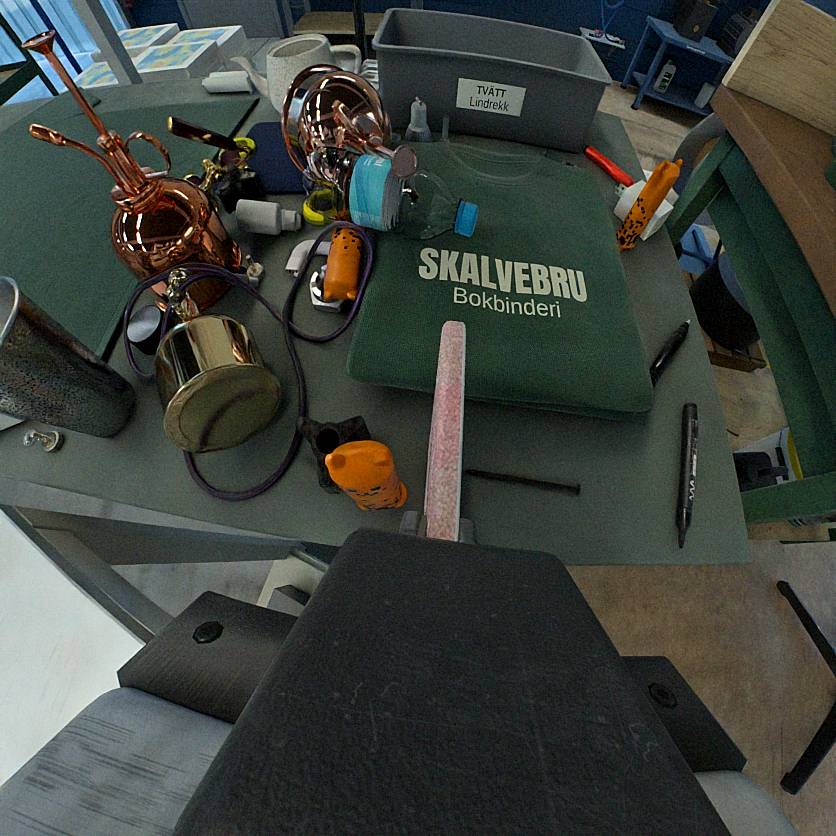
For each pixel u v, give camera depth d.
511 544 0.237
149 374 0.262
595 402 0.239
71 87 0.142
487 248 0.288
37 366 0.159
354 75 0.244
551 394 0.237
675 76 2.254
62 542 0.212
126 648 0.170
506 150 0.413
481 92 0.364
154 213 0.214
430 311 0.258
